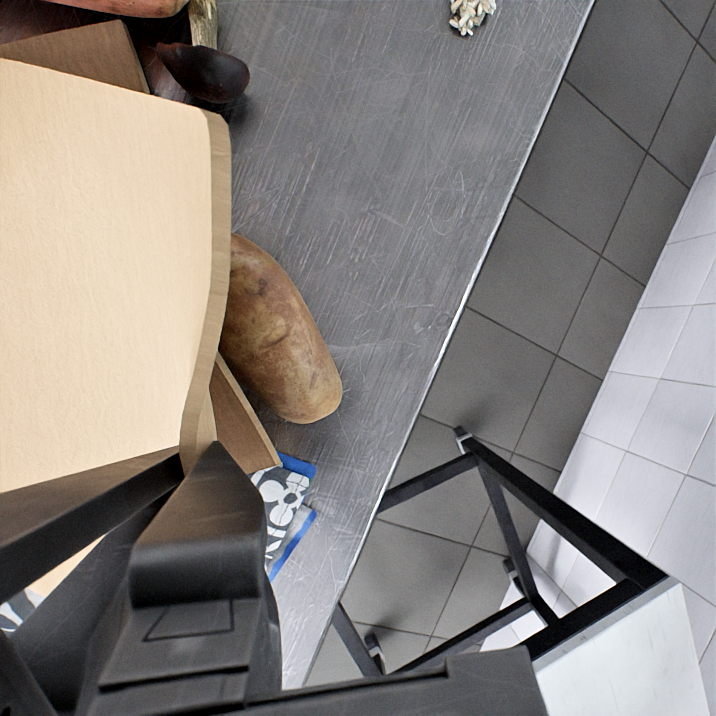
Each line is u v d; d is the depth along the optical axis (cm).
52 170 14.0
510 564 127.2
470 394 116.8
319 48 22.8
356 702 6.6
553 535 125.1
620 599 46.8
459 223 27.1
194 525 8.0
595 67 109.1
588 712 45.3
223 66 19.3
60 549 8.2
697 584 82.2
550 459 129.9
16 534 7.3
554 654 43.1
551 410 126.3
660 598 45.2
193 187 10.3
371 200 25.2
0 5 18.5
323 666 119.5
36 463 18.0
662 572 48.0
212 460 11.8
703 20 116.1
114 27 19.3
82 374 16.6
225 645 6.8
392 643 125.3
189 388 11.3
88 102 12.6
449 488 120.7
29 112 13.5
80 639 9.3
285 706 6.4
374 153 24.7
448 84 25.2
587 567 108.8
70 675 9.1
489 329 114.7
